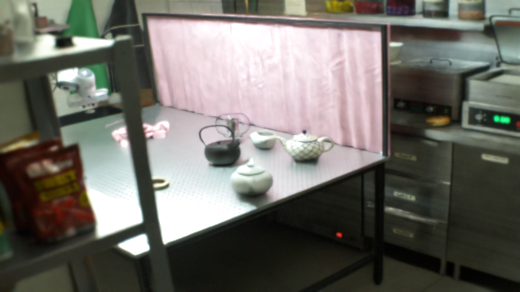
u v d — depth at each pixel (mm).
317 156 2641
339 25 2587
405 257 3176
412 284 2910
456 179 2676
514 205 2516
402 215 2922
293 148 2626
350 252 3271
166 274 1195
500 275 2676
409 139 2736
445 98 2739
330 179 2445
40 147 1087
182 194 2376
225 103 3360
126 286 3040
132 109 1051
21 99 1277
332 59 2719
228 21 3133
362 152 2737
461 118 2756
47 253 1016
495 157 2505
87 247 1060
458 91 2692
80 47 992
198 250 3391
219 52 3259
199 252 3367
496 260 2666
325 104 2857
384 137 2625
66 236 1059
